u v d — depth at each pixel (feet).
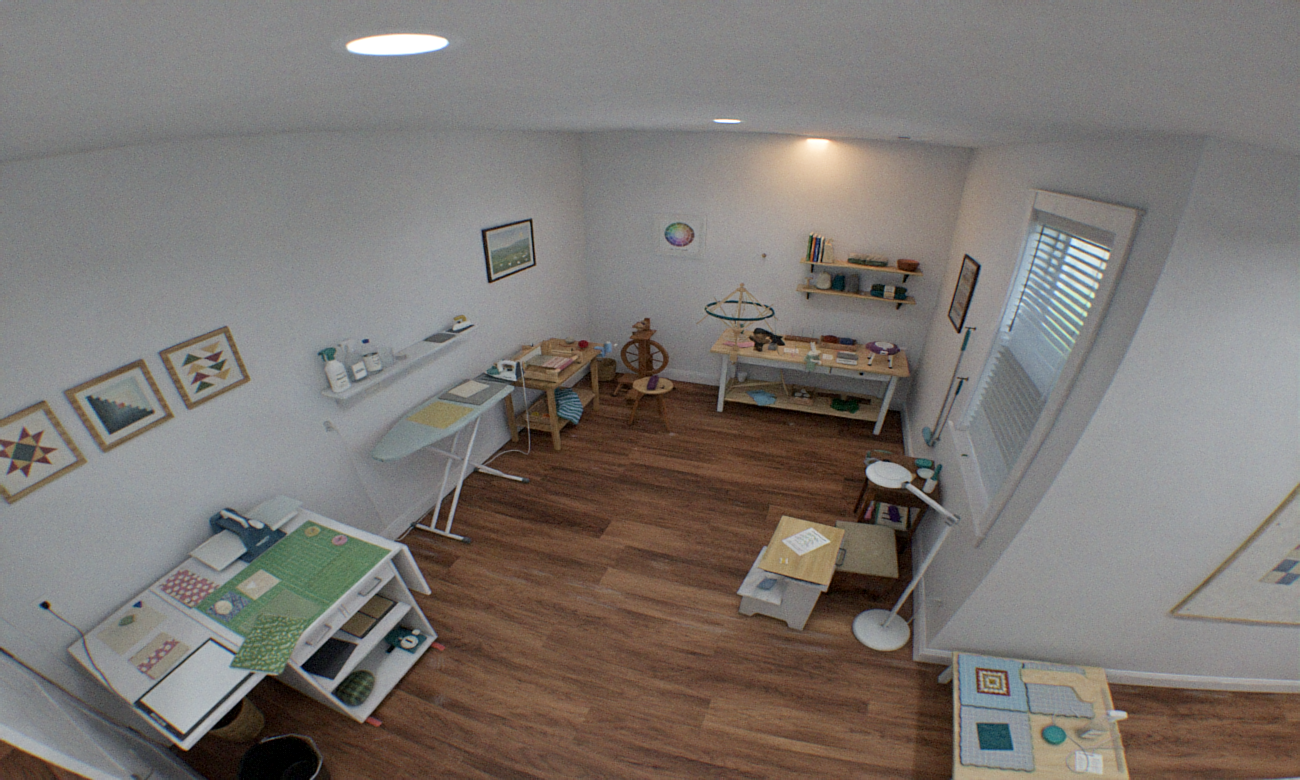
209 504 6.120
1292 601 4.442
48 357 3.978
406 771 5.550
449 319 10.434
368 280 8.173
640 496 11.520
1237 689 5.555
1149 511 4.679
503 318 12.283
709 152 12.695
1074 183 5.261
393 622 6.579
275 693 6.437
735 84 3.791
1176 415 4.059
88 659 4.012
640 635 8.025
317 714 6.211
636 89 4.237
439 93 3.912
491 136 10.013
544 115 6.963
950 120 5.125
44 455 4.019
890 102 4.190
